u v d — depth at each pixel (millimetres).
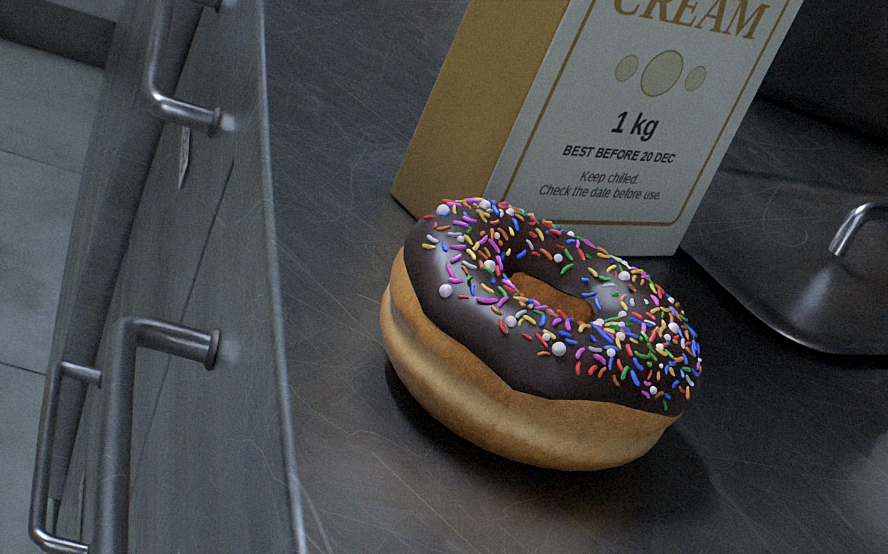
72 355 1195
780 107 977
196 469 558
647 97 554
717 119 597
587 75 520
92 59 2480
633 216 593
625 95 543
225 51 831
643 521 429
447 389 404
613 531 416
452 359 402
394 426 407
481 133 515
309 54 637
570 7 492
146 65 781
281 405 388
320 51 647
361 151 569
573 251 466
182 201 831
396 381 429
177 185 875
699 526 443
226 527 471
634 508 433
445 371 404
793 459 516
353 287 467
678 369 440
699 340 569
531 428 407
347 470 376
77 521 1021
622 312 449
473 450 417
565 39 500
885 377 630
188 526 547
